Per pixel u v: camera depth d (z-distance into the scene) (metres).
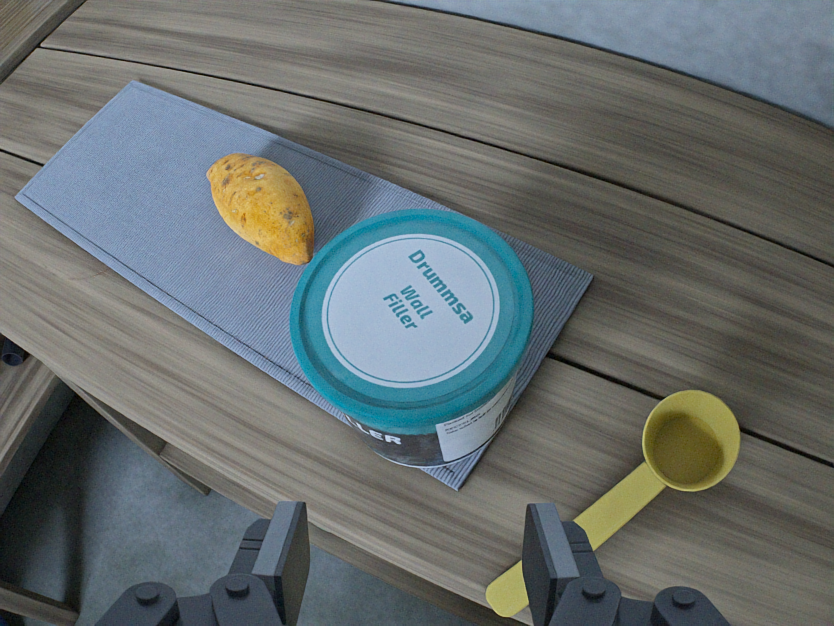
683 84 0.520
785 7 0.430
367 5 0.619
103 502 1.277
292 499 0.387
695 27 0.493
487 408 0.330
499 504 0.371
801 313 0.404
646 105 0.510
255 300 0.453
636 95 0.517
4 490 1.269
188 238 0.488
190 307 0.456
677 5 0.485
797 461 0.357
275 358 0.429
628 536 0.352
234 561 0.151
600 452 0.378
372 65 0.568
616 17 0.527
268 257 0.469
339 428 0.405
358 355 0.318
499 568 0.353
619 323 0.418
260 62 0.592
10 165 0.577
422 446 0.343
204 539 1.220
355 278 0.340
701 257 0.435
